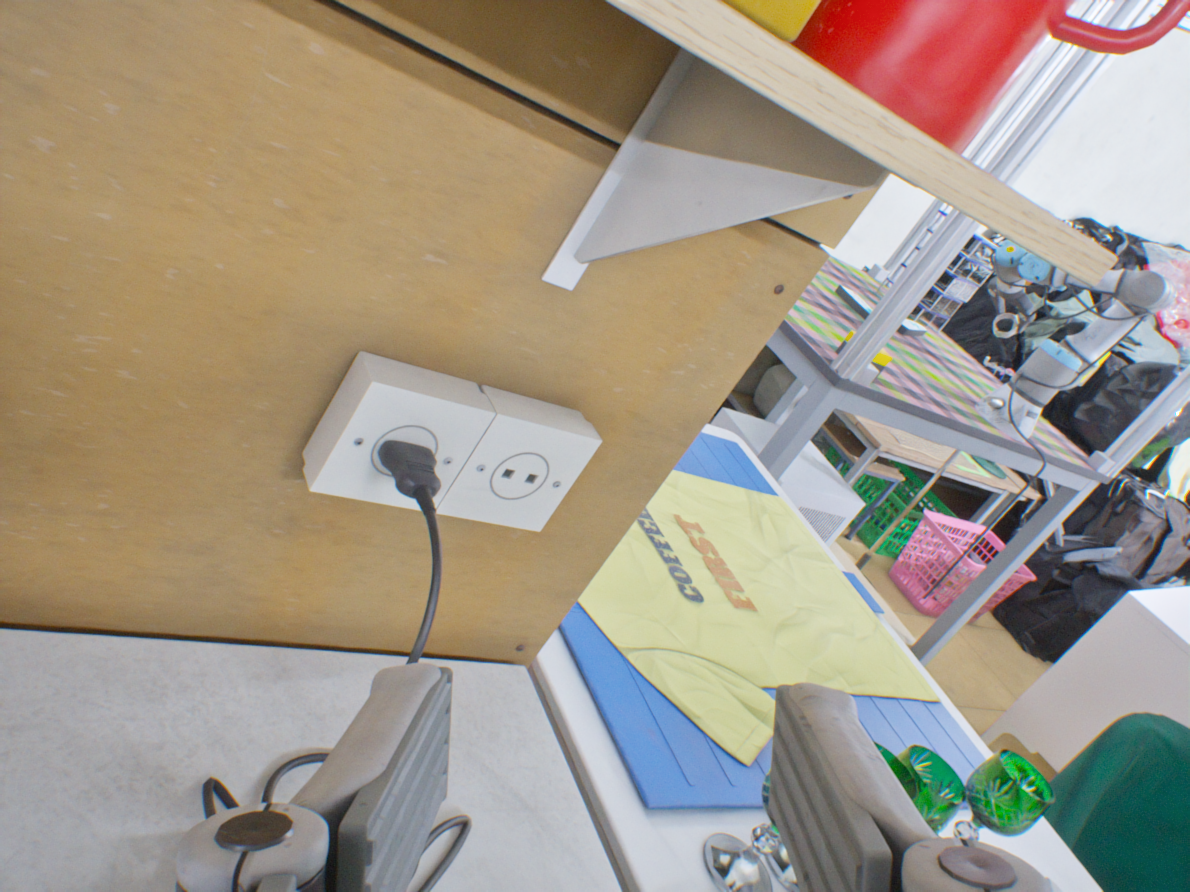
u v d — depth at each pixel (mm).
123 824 580
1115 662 2752
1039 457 2332
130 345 574
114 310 558
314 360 625
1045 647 3912
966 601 2676
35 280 533
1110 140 4522
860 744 165
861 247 4324
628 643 1074
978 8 453
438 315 640
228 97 515
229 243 560
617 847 859
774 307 750
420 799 167
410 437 643
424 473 624
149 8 479
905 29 459
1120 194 4766
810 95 377
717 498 1506
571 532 813
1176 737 1614
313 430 656
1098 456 2477
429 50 555
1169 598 2917
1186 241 5177
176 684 672
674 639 1126
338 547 725
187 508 655
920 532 3654
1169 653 2674
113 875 555
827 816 148
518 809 740
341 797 140
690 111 591
